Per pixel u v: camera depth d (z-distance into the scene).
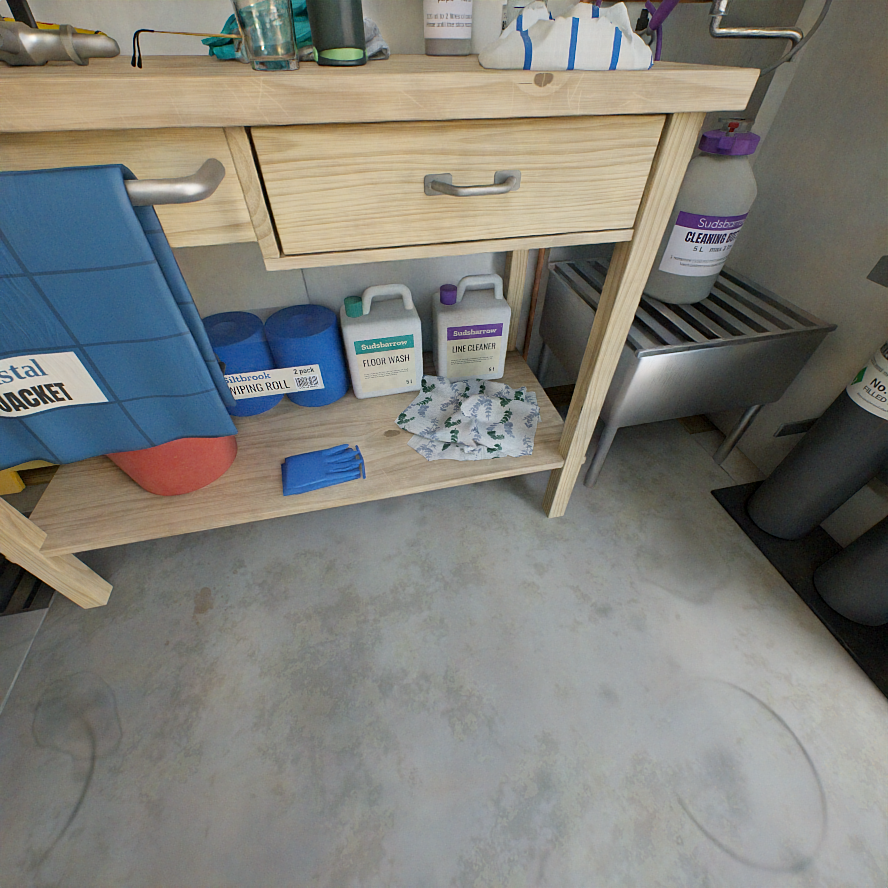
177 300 0.454
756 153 1.058
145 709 0.770
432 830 0.654
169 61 0.550
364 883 0.613
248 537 1.034
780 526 0.987
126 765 0.711
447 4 0.647
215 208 0.454
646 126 0.490
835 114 0.886
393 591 0.935
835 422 0.821
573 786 0.693
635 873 0.621
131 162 0.412
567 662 0.830
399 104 0.402
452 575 0.963
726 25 0.852
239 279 0.994
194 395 0.488
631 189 0.538
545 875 0.619
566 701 0.781
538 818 0.664
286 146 0.429
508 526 1.059
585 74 0.418
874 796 0.684
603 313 0.685
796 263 1.011
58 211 0.346
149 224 0.402
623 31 0.431
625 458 1.229
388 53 0.576
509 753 0.724
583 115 0.473
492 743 0.734
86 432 0.499
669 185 0.540
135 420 0.496
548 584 0.947
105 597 0.909
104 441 0.511
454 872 0.621
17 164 0.395
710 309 0.935
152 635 0.865
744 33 0.777
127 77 0.351
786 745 0.733
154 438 0.521
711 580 0.955
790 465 0.929
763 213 1.072
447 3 0.646
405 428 0.984
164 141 0.407
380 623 0.884
